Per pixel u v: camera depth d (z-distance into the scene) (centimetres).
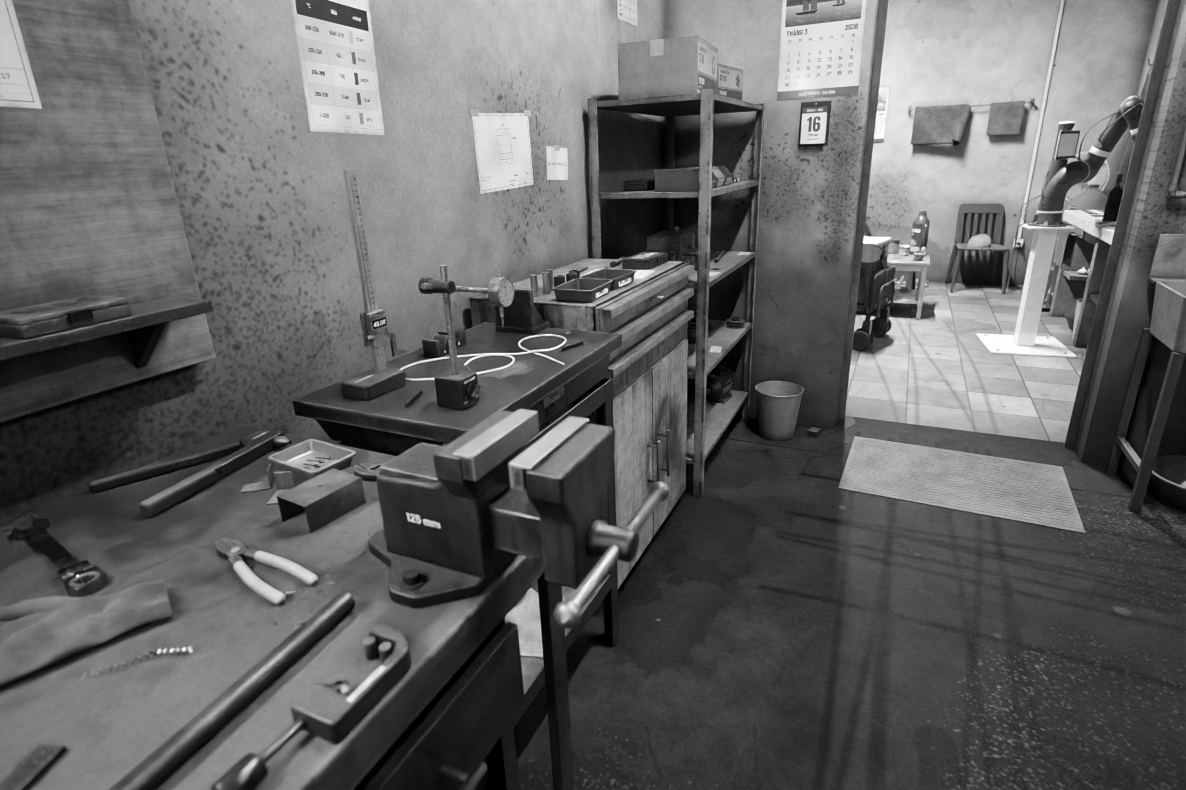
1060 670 168.0
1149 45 524.6
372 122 142.2
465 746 71.7
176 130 105.2
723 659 176.1
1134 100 361.2
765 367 322.4
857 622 187.9
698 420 248.6
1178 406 255.1
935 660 172.9
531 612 163.7
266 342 124.8
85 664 62.4
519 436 69.2
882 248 430.9
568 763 104.1
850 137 274.1
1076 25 543.0
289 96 123.2
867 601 196.4
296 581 73.7
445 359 141.1
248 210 118.2
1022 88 571.6
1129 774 139.9
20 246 85.7
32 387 88.7
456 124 168.4
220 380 117.1
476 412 110.4
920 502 249.0
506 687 78.7
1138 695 159.6
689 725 156.2
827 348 306.4
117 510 90.9
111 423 101.4
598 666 175.4
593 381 149.1
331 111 132.0
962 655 174.2
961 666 170.6
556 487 58.5
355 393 118.2
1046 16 549.3
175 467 101.8
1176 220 237.4
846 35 262.9
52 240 88.8
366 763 55.2
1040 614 188.2
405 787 62.6
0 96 82.0
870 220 657.4
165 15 101.7
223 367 117.3
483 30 174.0
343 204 137.9
